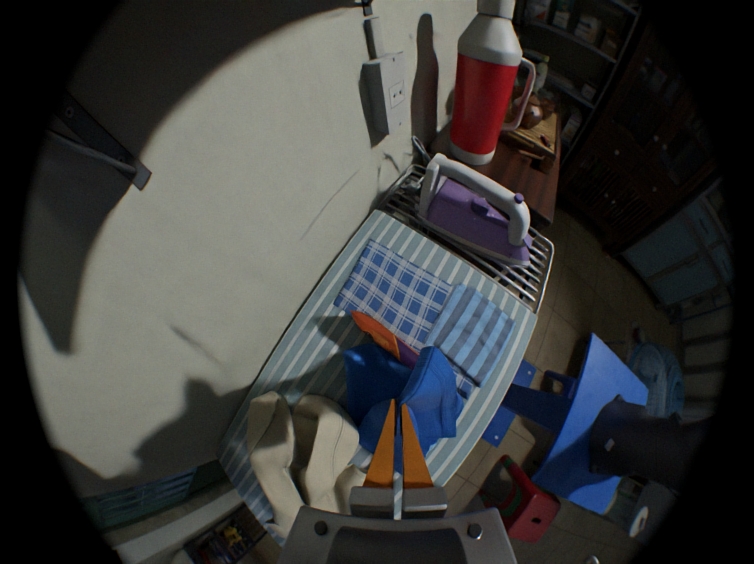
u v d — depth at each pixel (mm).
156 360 138
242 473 264
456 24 250
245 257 225
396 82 224
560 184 955
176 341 164
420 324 317
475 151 381
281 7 79
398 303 337
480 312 298
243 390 338
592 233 1000
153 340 131
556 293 959
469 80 249
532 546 381
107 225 57
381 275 361
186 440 211
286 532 165
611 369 205
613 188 602
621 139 387
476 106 284
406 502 56
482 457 760
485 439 787
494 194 254
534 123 350
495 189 251
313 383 318
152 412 135
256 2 61
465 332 293
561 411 309
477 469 739
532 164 388
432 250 360
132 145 55
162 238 115
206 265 176
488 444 780
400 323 325
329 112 211
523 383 840
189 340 184
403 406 141
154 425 138
